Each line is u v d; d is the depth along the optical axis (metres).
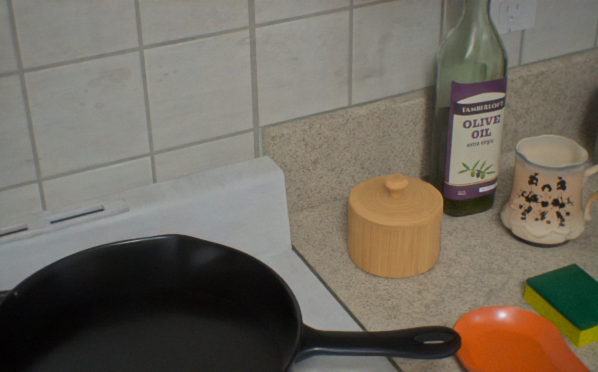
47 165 0.922
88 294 0.897
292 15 0.967
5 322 0.825
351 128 1.041
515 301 0.921
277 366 0.821
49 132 0.908
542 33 1.126
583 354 0.855
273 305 0.857
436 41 1.062
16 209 0.929
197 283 0.910
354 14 1.000
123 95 0.925
